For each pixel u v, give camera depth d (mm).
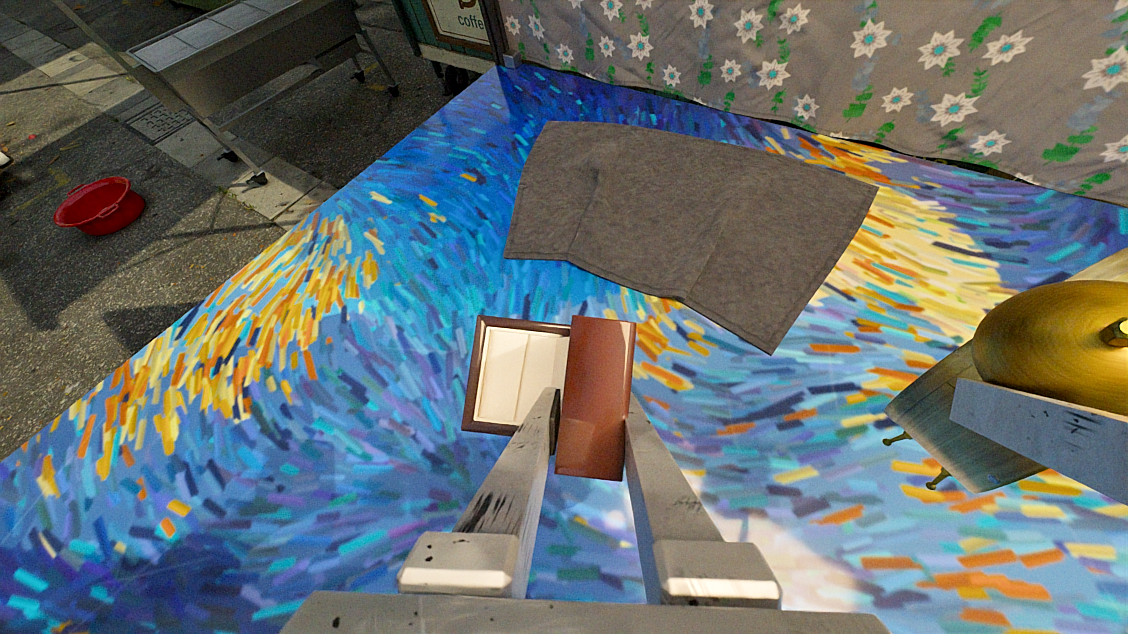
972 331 421
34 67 3450
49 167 2469
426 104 2331
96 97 2957
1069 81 438
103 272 1868
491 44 815
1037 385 119
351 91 2526
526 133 708
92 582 392
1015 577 312
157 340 551
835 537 340
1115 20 390
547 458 136
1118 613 295
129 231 2015
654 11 627
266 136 2355
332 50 2074
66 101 2979
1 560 414
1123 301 111
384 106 2377
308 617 55
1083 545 317
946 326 427
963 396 134
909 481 355
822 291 468
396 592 357
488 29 789
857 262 483
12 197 2330
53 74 3310
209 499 423
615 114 706
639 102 717
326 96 2531
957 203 512
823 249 494
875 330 434
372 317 527
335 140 2240
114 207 1968
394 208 641
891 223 508
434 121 765
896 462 364
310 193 2006
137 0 4150
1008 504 338
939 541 330
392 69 2621
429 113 2274
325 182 2041
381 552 376
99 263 1907
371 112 2357
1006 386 127
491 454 412
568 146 666
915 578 319
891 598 314
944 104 504
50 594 391
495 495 93
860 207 523
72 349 1630
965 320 428
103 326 1679
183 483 436
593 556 353
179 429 472
